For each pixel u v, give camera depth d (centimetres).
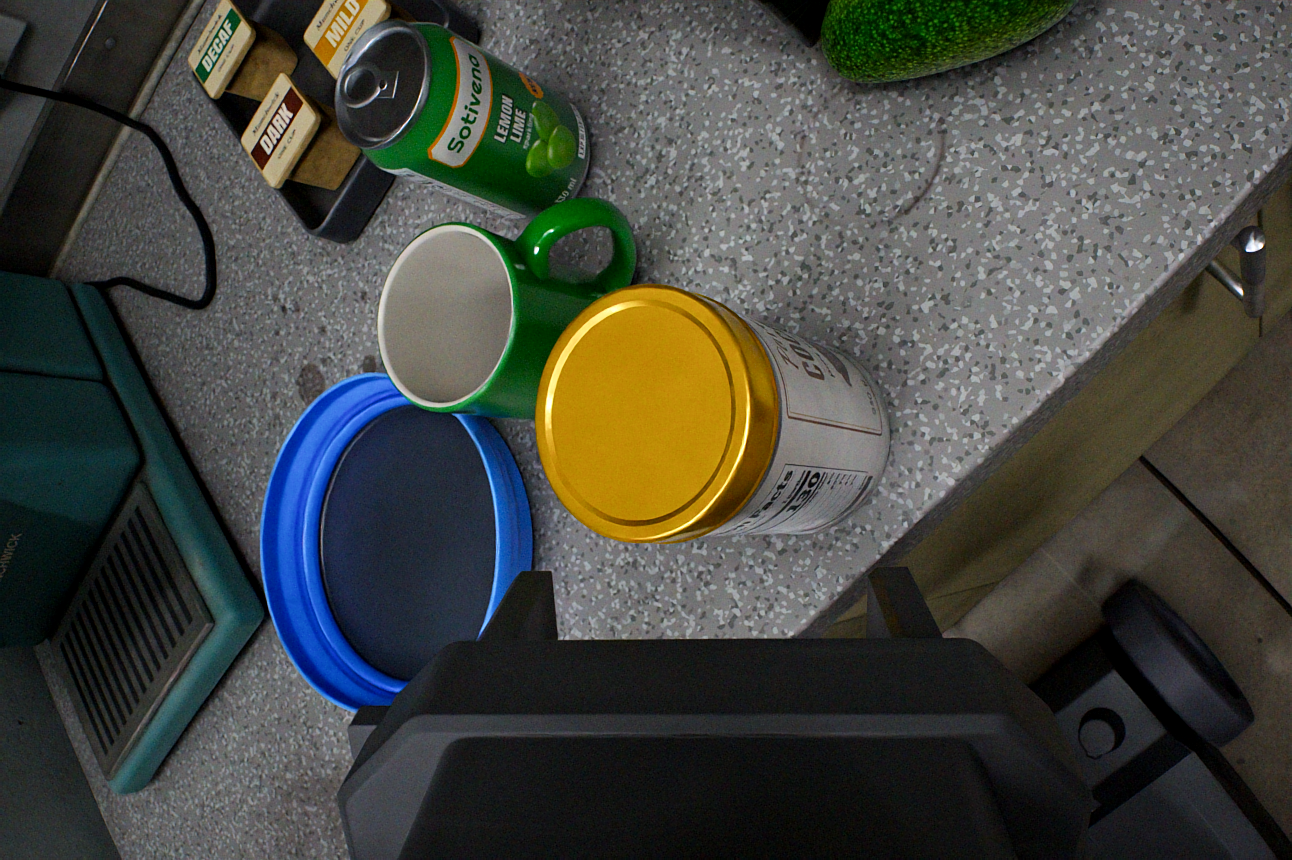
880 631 21.1
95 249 74.1
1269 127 33.2
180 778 65.2
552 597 23.6
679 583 45.3
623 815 13.2
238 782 61.8
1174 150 35.0
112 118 70.1
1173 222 35.0
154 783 66.9
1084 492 97.2
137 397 65.6
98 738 63.9
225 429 63.8
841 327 41.7
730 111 45.0
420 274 43.5
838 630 71.0
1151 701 100.3
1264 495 110.0
